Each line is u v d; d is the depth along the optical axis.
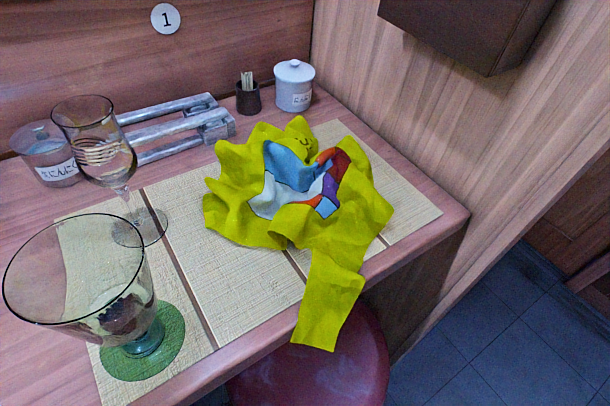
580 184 1.238
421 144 0.533
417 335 0.746
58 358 0.329
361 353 0.617
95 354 0.332
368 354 0.617
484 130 0.436
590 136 0.336
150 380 0.321
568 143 0.361
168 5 0.480
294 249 0.427
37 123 0.427
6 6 0.389
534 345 1.212
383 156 0.560
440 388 1.096
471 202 0.496
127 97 0.535
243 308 0.373
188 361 0.334
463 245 0.542
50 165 0.435
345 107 0.647
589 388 1.131
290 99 0.597
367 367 0.602
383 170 0.535
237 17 0.549
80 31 0.444
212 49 0.561
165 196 0.467
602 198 1.196
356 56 0.578
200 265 0.403
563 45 0.332
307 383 0.577
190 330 0.353
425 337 1.200
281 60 0.653
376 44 0.531
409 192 0.508
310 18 0.627
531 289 1.359
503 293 1.338
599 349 1.220
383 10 0.415
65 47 0.446
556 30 0.332
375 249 0.437
